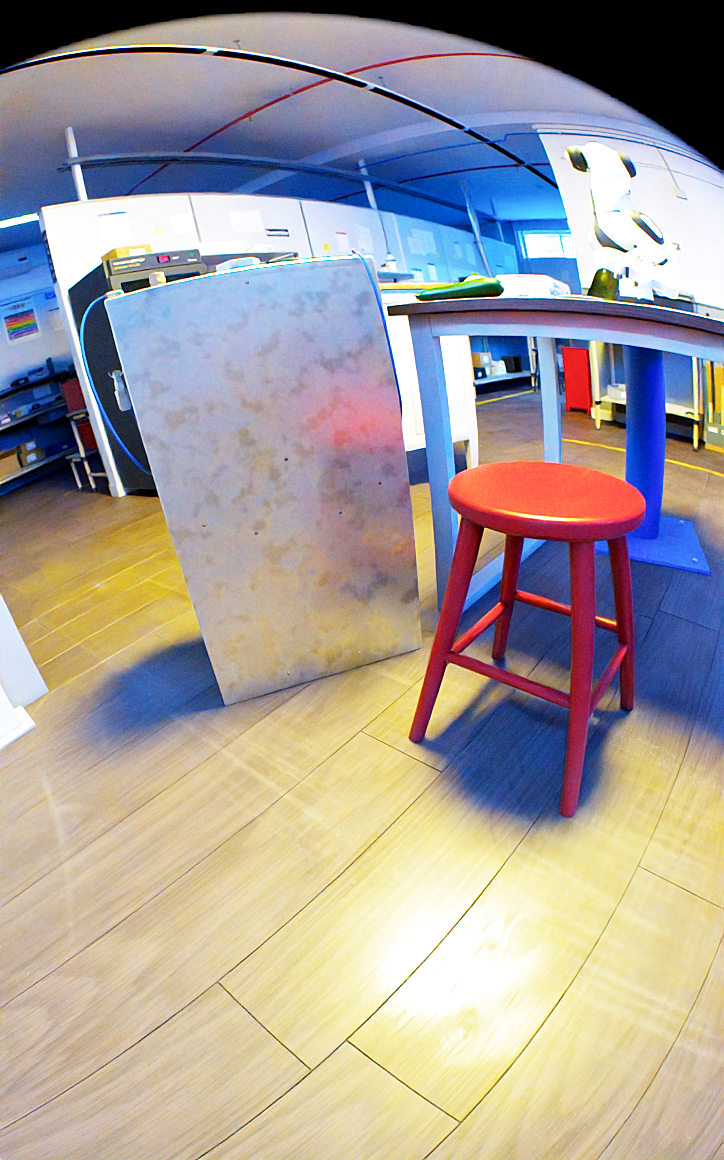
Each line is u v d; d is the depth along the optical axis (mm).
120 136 1879
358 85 1292
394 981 584
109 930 717
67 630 1589
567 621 1121
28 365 4510
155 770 992
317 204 2894
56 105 1107
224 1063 528
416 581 1042
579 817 710
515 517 558
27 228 3177
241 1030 564
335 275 665
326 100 1723
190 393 744
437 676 825
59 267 2106
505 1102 415
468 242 4144
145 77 1065
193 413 764
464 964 579
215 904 731
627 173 491
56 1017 598
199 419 773
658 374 1031
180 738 1055
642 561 1289
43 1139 436
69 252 2087
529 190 3542
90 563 2079
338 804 844
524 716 911
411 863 725
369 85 1287
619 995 474
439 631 782
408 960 604
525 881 652
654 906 552
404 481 912
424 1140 402
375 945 632
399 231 3512
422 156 2900
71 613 1693
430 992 560
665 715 820
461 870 695
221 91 1463
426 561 1488
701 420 2423
